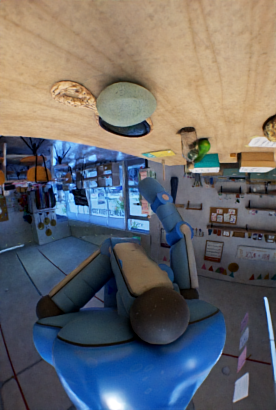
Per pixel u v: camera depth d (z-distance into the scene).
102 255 0.077
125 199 5.036
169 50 0.081
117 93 0.122
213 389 0.853
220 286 3.143
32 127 0.211
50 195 6.462
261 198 2.546
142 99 0.131
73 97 0.154
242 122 0.212
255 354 1.117
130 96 0.125
